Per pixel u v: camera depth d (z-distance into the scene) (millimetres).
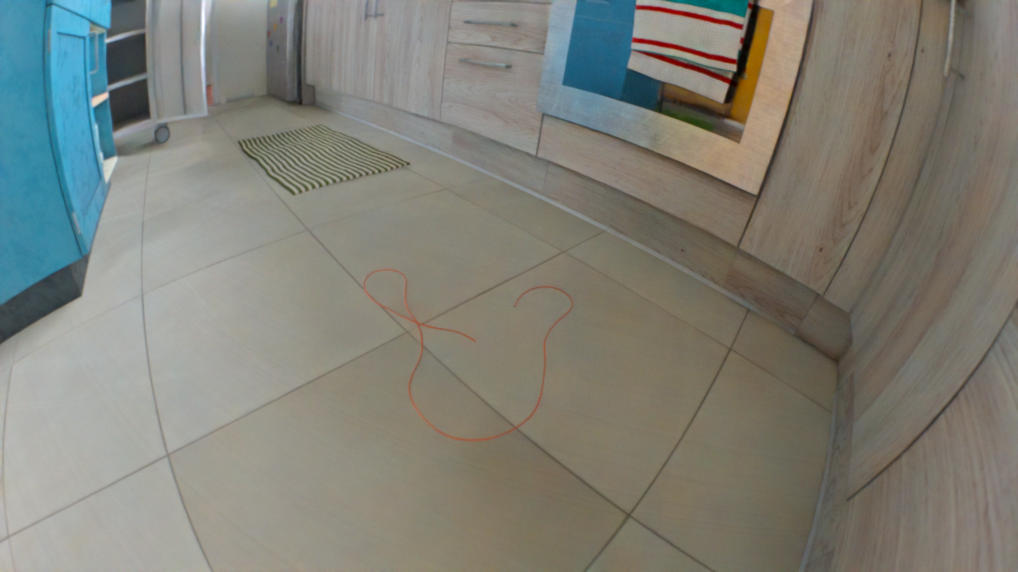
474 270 824
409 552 350
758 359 697
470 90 1142
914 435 211
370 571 321
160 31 1070
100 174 665
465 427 508
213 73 2078
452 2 1045
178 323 544
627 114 797
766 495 438
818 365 698
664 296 843
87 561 156
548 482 453
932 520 118
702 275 918
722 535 390
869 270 561
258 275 700
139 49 1262
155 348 482
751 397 607
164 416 392
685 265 943
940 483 134
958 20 208
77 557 148
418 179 1206
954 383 178
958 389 168
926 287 309
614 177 928
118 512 244
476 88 1122
